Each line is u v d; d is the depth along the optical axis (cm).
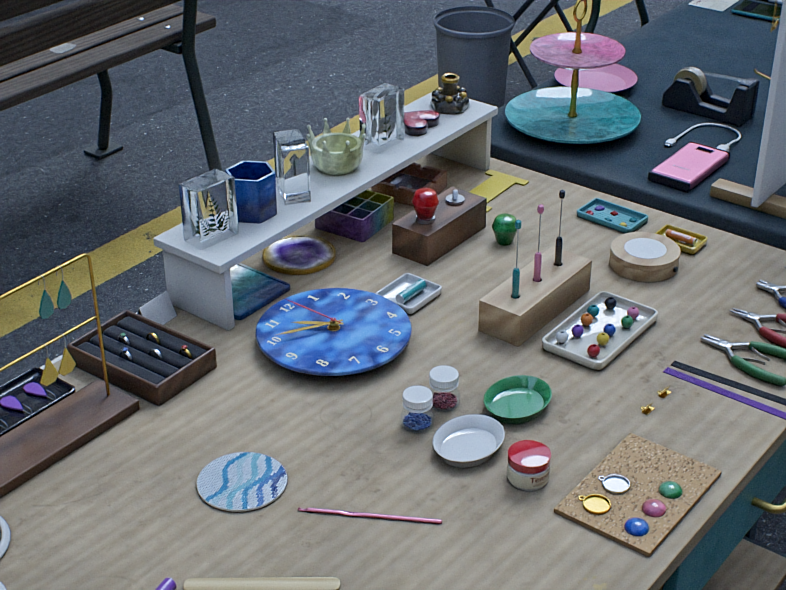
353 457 143.0
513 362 158.4
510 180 199.5
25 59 323.2
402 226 178.1
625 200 194.4
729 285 173.6
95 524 133.8
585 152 208.2
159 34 337.7
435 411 150.1
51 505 136.3
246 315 167.0
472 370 157.0
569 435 146.2
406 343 158.2
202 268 162.4
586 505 135.1
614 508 134.8
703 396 152.4
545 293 163.4
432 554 129.9
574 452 143.6
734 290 172.5
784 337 160.8
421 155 186.3
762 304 169.5
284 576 127.3
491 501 136.7
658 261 173.9
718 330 164.3
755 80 216.2
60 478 140.1
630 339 160.7
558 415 149.4
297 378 155.7
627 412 149.8
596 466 140.6
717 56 243.3
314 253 180.0
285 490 138.3
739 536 148.7
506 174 201.2
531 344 161.8
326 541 131.6
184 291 166.8
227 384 154.7
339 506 136.1
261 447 144.5
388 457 143.0
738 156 206.8
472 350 160.7
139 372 152.7
